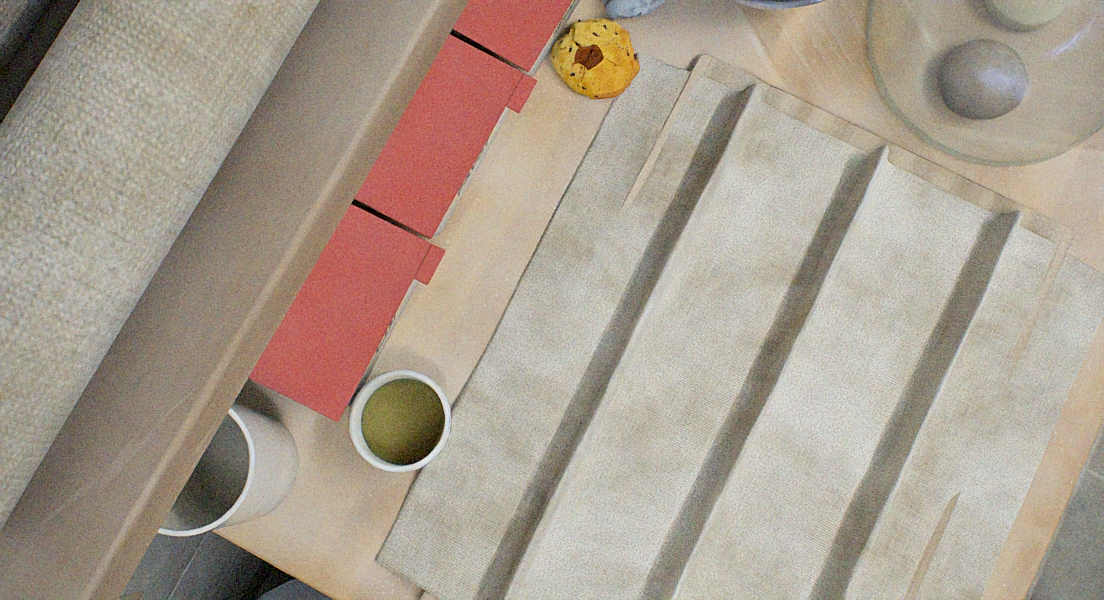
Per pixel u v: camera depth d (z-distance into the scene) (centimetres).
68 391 28.7
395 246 91.6
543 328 97.3
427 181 92.6
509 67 94.5
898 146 100.3
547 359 96.6
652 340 96.9
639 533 94.0
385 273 91.2
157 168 28.5
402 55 33.3
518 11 95.4
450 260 99.4
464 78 94.3
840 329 97.2
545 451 95.1
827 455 95.3
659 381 96.3
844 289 97.8
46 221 27.3
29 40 33.3
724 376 96.4
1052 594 181.8
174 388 31.5
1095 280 99.3
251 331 32.2
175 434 31.3
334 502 95.6
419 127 93.5
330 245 91.6
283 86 33.1
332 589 94.3
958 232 98.8
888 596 93.2
